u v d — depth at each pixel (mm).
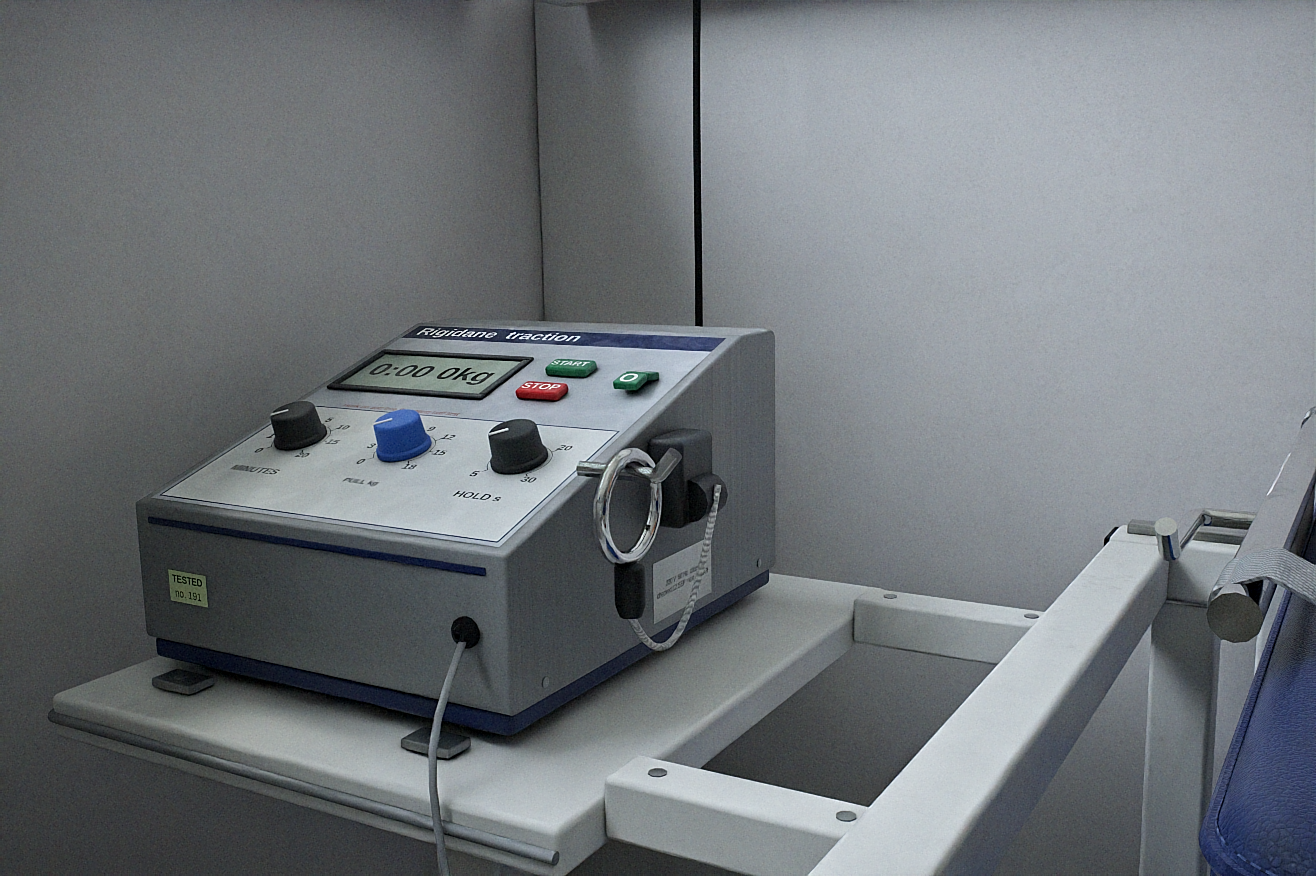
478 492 675
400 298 1071
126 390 849
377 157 1036
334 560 667
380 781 608
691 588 774
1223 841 306
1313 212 907
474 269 1153
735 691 710
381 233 1046
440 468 709
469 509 659
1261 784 315
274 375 958
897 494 1095
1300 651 403
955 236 1036
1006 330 1027
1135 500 998
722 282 1145
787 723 1183
